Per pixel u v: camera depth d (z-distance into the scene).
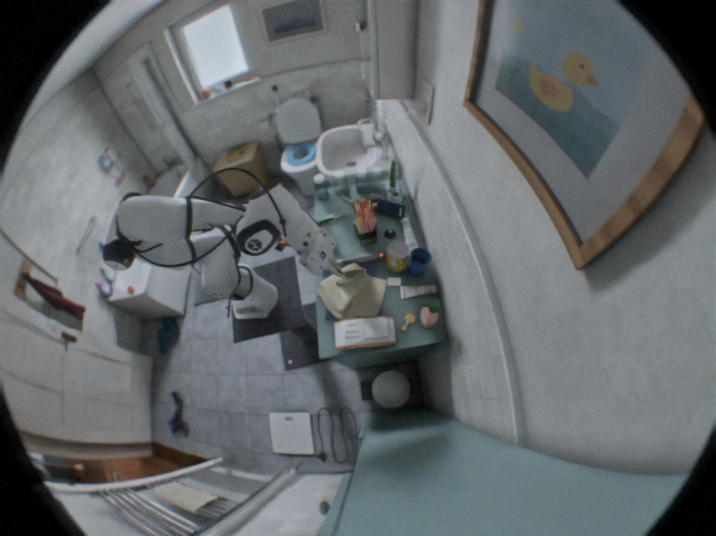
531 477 0.189
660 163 0.056
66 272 0.739
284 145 2.145
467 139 0.453
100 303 1.136
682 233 0.056
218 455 1.225
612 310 0.166
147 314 1.615
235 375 1.507
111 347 1.057
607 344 0.172
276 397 1.439
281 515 0.612
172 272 1.601
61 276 0.679
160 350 1.569
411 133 0.808
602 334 0.182
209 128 1.692
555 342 0.279
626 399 0.122
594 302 0.198
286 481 1.014
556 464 0.187
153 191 1.814
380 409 1.385
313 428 1.344
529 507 0.126
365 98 1.776
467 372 0.613
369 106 1.837
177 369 1.518
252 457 1.239
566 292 0.253
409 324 0.794
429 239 0.861
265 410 1.398
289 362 1.522
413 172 0.909
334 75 1.516
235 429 1.329
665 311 0.085
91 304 1.022
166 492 0.418
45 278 0.495
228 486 0.696
